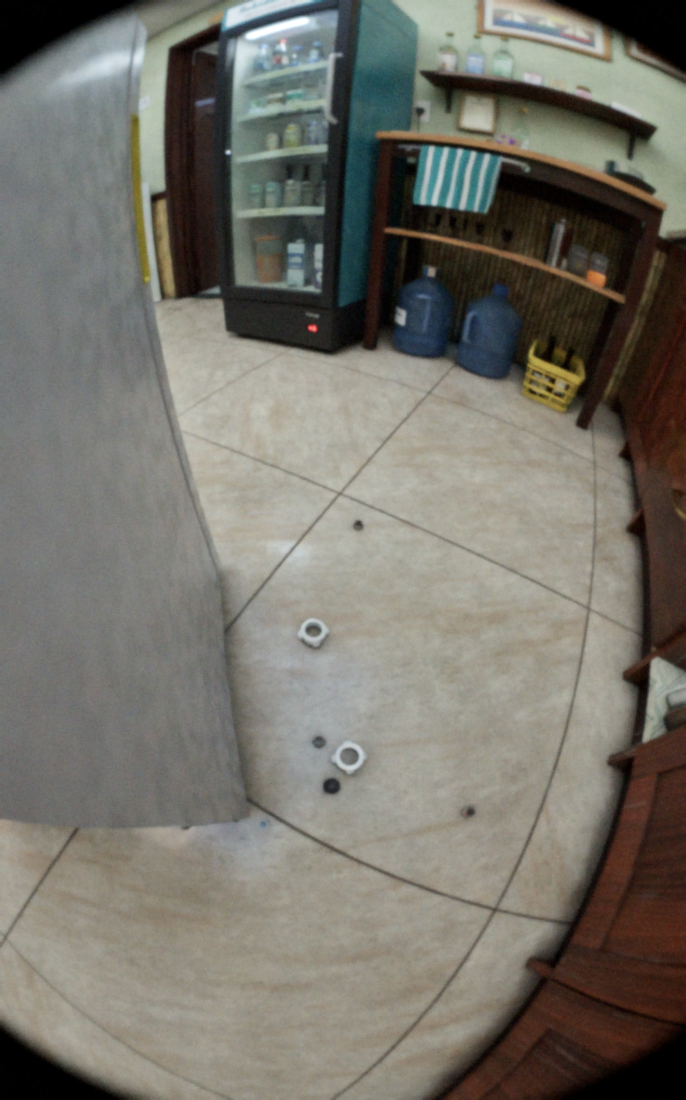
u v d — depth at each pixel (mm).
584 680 570
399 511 803
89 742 131
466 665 591
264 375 1188
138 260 242
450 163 649
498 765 484
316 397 1094
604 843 377
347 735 514
